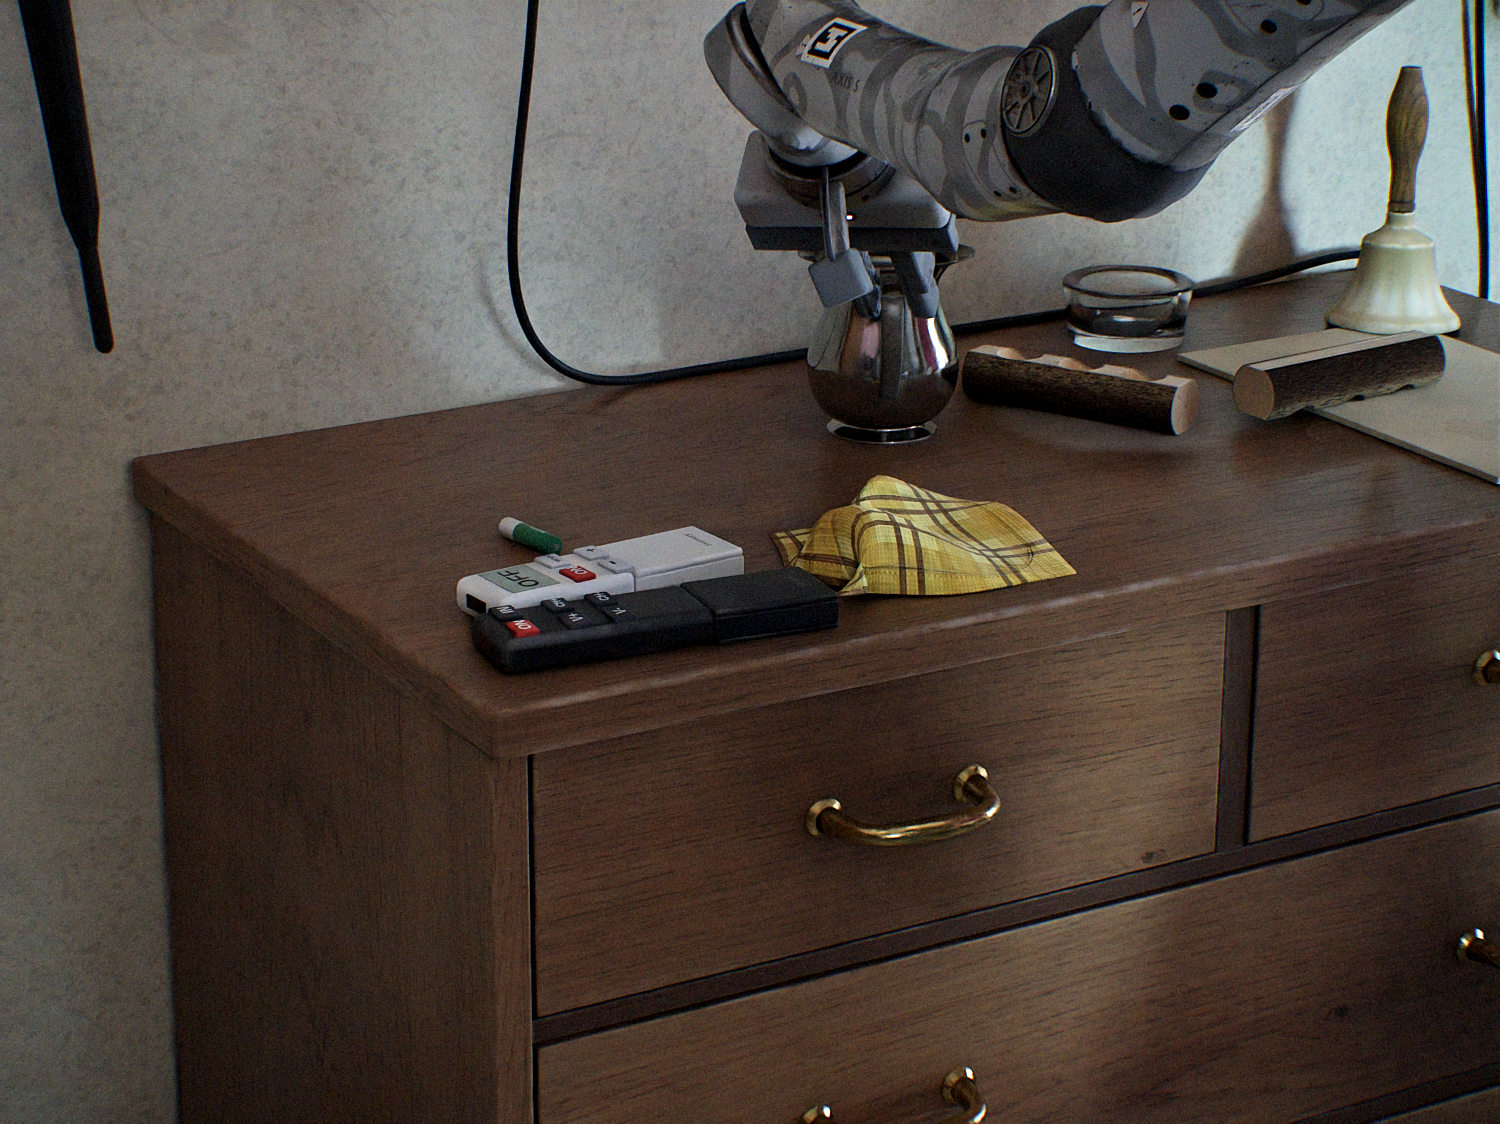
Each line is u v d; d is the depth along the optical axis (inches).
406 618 67.56
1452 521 73.31
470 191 80.34
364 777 69.66
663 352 84.06
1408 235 86.62
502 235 81.05
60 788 79.39
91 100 75.27
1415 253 86.41
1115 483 75.64
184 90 76.24
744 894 68.04
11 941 79.84
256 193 77.74
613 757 65.65
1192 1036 74.95
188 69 76.16
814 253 77.96
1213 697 72.60
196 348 78.06
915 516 71.78
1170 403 78.44
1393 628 74.57
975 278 87.97
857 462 77.04
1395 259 86.41
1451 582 75.03
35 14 72.18
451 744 65.72
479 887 65.64
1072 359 80.75
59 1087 81.48
